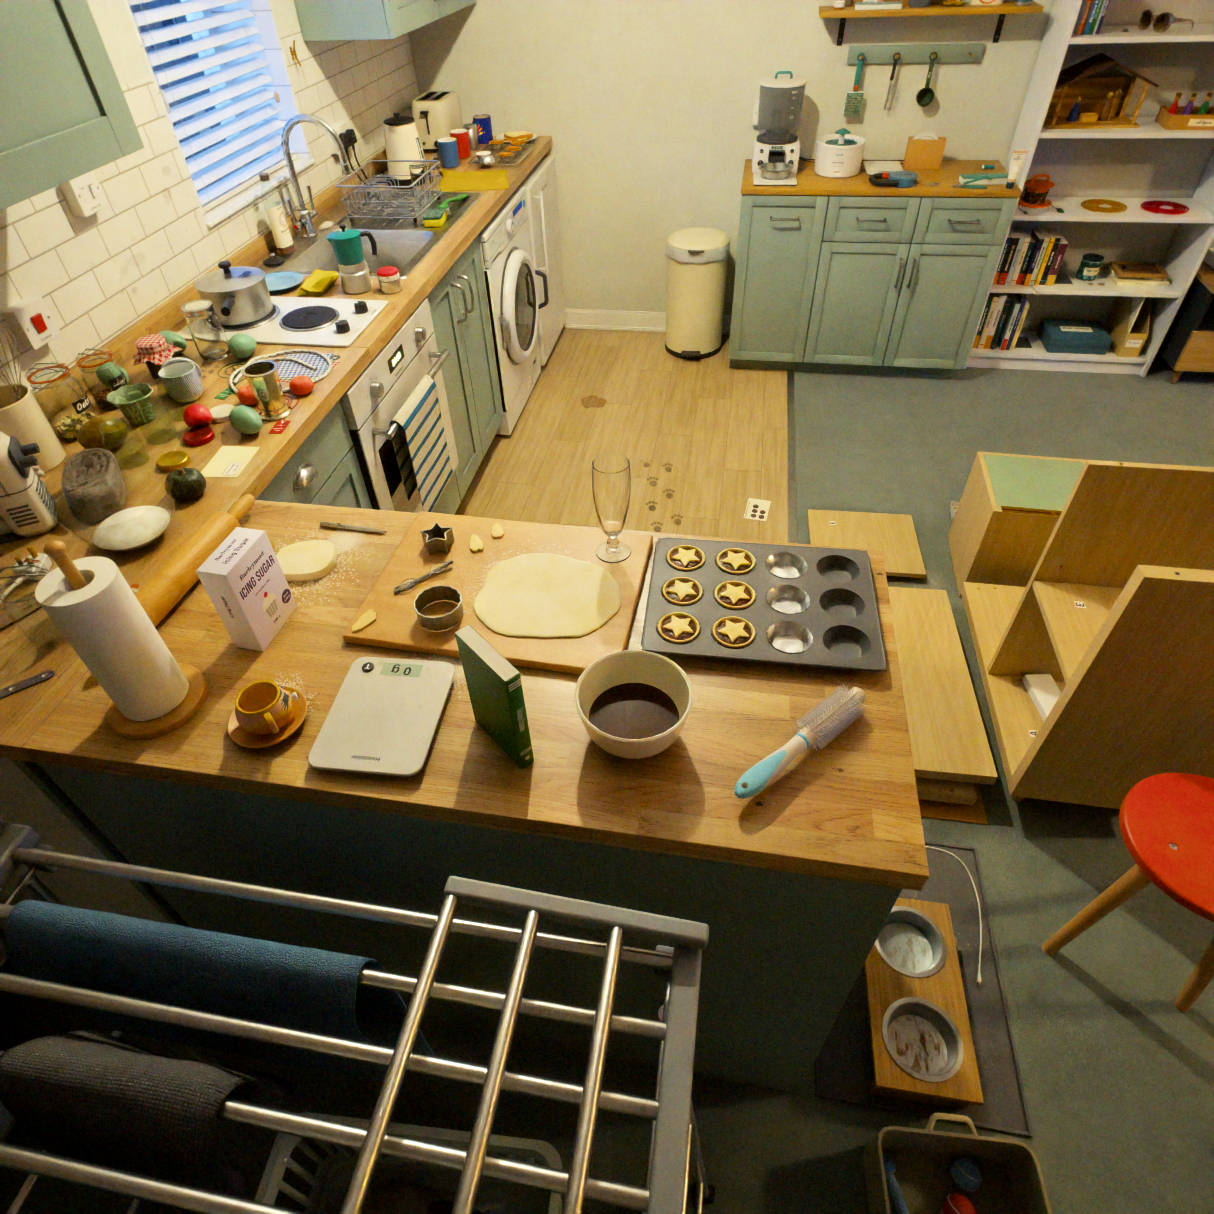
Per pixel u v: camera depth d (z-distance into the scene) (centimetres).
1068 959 168.2
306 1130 70.6
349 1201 62.8
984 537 234.2
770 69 322.2
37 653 120.9
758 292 342.1
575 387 365.8
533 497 301.8
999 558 238.2
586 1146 66.0
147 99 197.1
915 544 265.8
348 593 128.4
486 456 324.7
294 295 224.6
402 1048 71.0
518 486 307.7
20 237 166.4
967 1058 146.2
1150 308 342.4
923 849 91.3
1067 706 162.9
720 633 115.4
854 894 94.8
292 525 142.9
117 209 191.0
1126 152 318.4
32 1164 69.5
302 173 267.5
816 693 109.1
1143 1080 151.2
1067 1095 149.8
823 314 343.6
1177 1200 137.6
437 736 106.1
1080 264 339.0
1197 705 156.2
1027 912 176.0
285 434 167.0
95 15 179.7
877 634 114.3
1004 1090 150.5
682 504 294.8
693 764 101.2
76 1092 72.7
